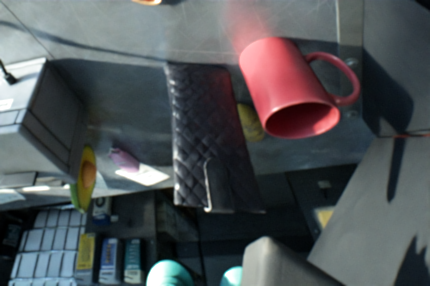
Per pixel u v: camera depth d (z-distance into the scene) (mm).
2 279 3753
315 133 314
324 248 357
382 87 344
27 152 333
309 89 286
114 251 1815
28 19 355
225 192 257
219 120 313
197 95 336
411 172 270
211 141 293
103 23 353
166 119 484
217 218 3657
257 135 439
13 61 407
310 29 344
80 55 392
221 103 331
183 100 332
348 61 370
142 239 1890
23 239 3311
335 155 537
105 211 2057
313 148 525
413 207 236
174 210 2346
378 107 376
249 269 82
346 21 330
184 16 340
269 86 307
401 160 301
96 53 388
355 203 346
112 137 532
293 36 353
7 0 337
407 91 295
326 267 323
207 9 332
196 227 2692
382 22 291
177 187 263
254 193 263
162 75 411
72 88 441
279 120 339
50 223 3345
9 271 3868
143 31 358
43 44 382
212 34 356
